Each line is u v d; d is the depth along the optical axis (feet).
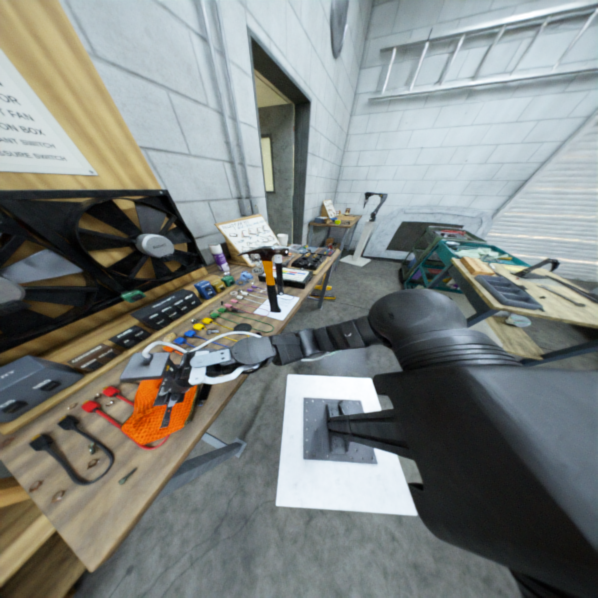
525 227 7.602
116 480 0.872
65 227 1.256
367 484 1.615
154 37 1.640
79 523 0.761
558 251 7.799
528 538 0.245
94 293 1.457
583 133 5.399
